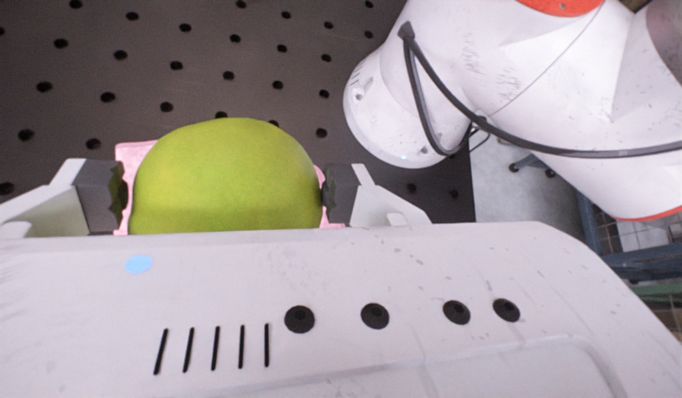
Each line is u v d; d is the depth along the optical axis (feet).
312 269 0.260
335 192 0.415
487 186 4.796
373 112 1.216
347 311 0.236
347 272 0.264
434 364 0.225
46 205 0.314
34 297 0.209
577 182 0.979
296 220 0.414
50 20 1.174
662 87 0.718
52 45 1.150
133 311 0.212
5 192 1.019
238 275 0.245
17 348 0.185
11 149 1.023
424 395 0.208
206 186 0.357
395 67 1.069
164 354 0.195
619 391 0.225
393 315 0.240
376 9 1.571
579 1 0.765
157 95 1.186
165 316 0.213
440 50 0.909
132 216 0.394
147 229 0.383
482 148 4.985
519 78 0.849
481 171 4.851
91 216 0.361
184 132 0.393
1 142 1.022
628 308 0.280
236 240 0.272
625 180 0.871
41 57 1.128
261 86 1.299
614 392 0.228
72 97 1.113
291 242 0.278
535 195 4.960
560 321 0.260
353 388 0.205
